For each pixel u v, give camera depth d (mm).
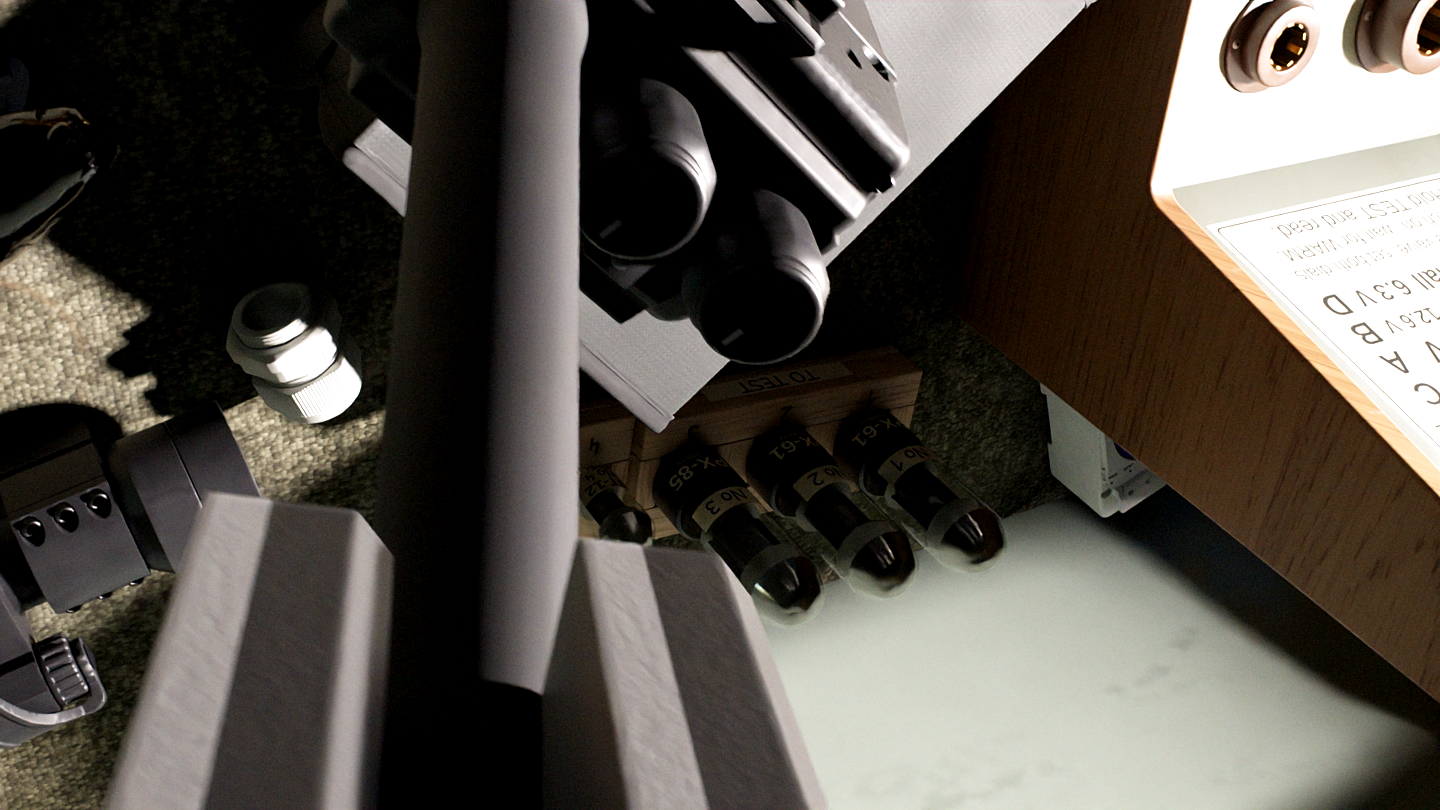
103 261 489
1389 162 645
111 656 572
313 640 63
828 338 675
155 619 573
